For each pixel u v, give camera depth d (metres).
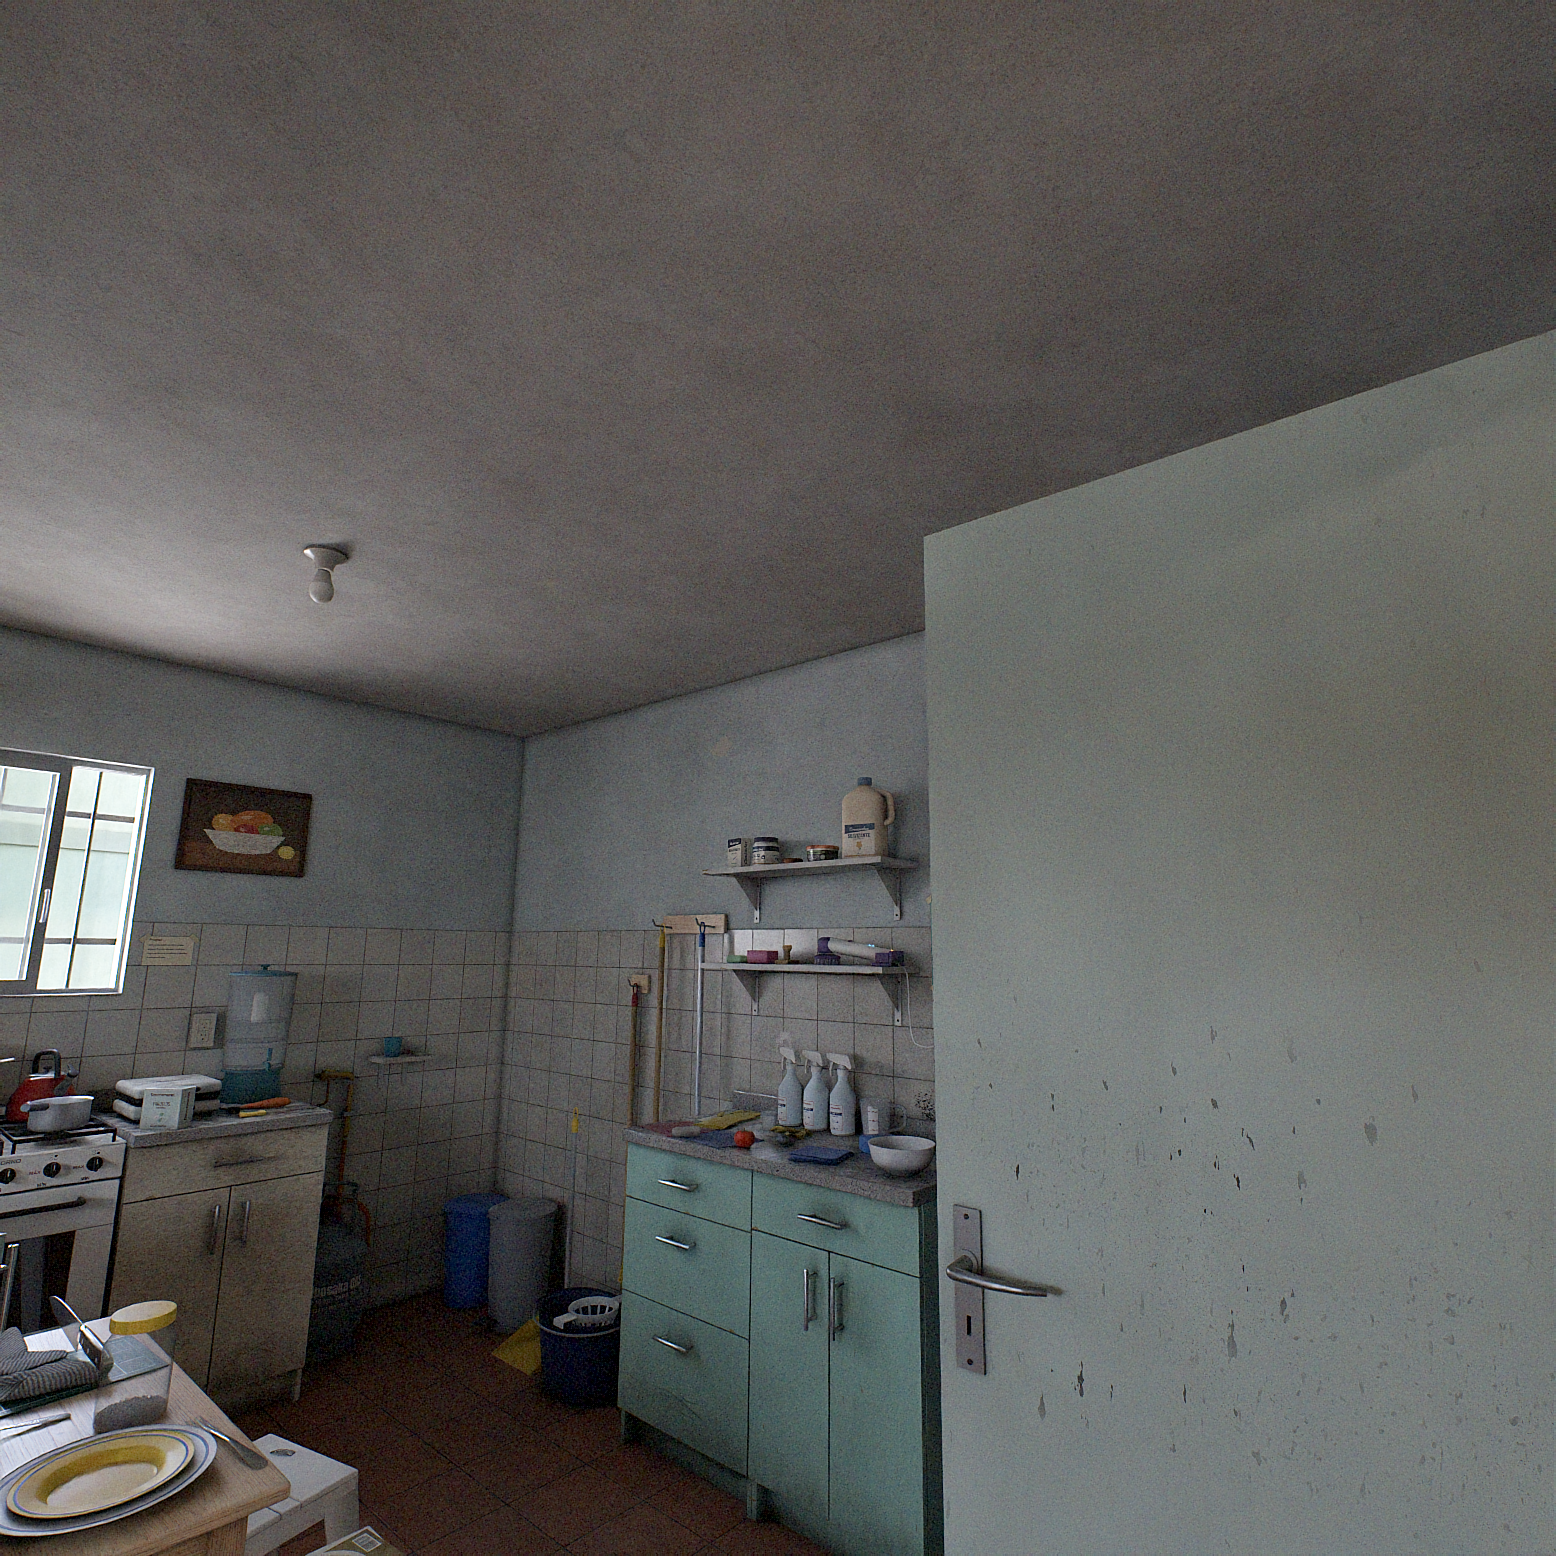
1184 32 0.999
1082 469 1.899
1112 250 1.309
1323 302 1.408
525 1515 2.242
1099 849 1.103
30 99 1.094
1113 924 1.078
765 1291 2.289
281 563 2.408
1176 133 1.122
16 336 1.520
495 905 4.135
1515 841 0.849
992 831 1.200
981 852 1.205
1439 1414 0.821
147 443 1.840
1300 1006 0.941
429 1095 3.792
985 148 1.146
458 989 3.946
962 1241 1.134
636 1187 2.667
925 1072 2.610
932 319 1.455
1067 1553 1.004
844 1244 2.152
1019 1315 1.079
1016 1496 1.049
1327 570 0.988
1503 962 0.841
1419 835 0.898
